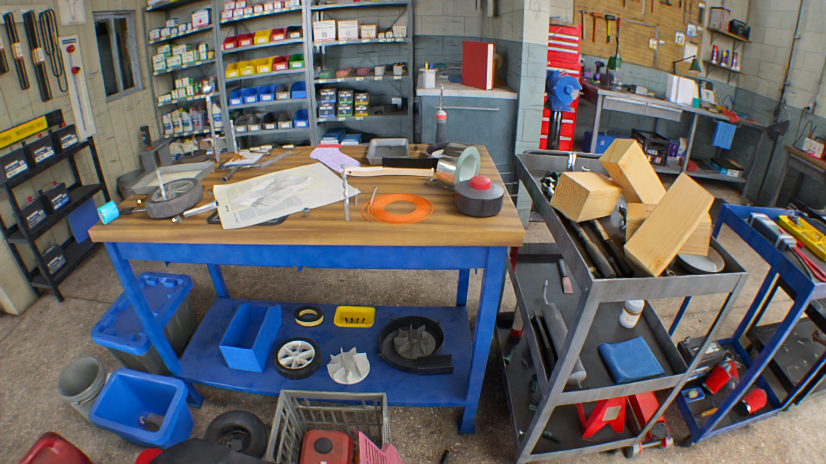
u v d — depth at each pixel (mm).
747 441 978
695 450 1015
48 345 1366
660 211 624
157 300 1437
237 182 1019
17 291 1516
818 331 1179
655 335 990
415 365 1260
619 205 992
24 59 1395
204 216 846
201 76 3322
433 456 1153
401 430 1248
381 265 870
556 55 2825
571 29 2686
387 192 942
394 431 1244
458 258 857
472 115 2154
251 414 1108
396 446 1188
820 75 1906
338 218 827
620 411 1017
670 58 3081
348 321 1460
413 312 1516
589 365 920
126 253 872
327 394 1052
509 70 2236
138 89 2767
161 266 2087
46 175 1769
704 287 628
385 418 981
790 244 750
